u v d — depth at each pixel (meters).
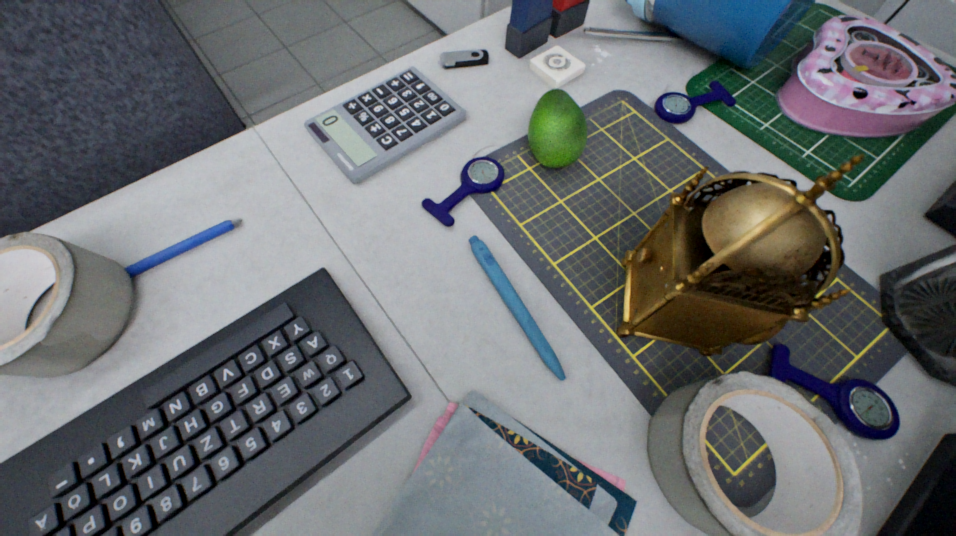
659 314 0.258
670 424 0.248
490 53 0.473
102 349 0.297
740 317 0.235
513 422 0.278
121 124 0.373
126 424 0.268
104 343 0.297
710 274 0.227
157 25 0.340
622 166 0.388
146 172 0.419
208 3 1.784
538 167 0.387
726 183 0.230
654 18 0.461
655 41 0.484
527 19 0.427
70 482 0.247
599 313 0.317
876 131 0.396
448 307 0.323
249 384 0.274
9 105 0.313
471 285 0.332
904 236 0.355
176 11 1.755
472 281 0.333
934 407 0.287
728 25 0.396
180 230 0.356
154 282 0.333
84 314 0.276
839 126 0.397
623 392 0.292
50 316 0.261
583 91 0.442
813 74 0.384
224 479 0.249
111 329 0.298
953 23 0.500
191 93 0.393
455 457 0.262
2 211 0.360
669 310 0.249
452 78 0.452
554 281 0.330
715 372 0.296
